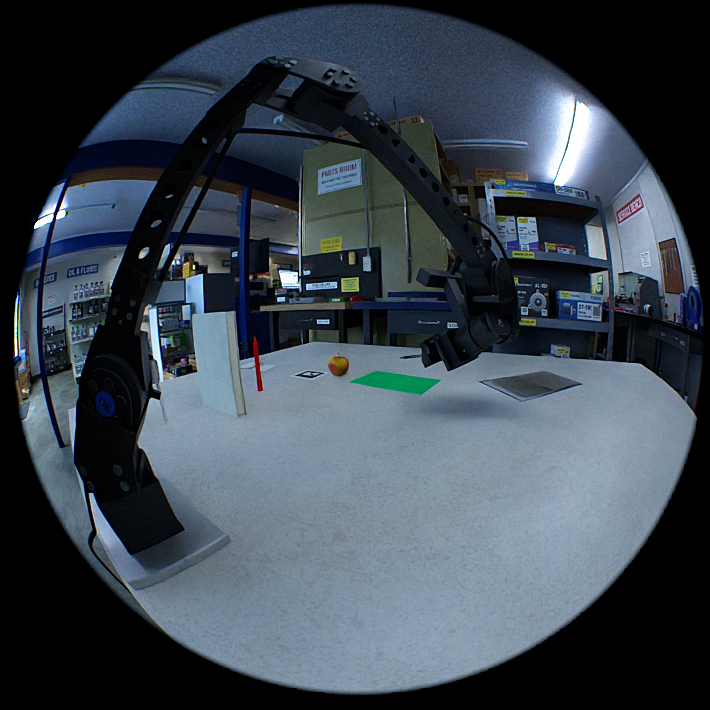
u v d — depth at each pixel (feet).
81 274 12.643
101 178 3.867
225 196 12.434
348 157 6.524
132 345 0.546
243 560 0.614
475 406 1.827
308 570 0.614
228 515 0.822
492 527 0.729
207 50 1.425
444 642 0.295
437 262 6.107
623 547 0.259
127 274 0.503
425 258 6.214
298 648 0.293
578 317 3.713
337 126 0.869
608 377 2.051
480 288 1.461
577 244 4.391
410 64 3.660
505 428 1.452
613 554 0.277
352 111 0.788
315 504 0.943
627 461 0.753
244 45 1.959
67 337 11.925
